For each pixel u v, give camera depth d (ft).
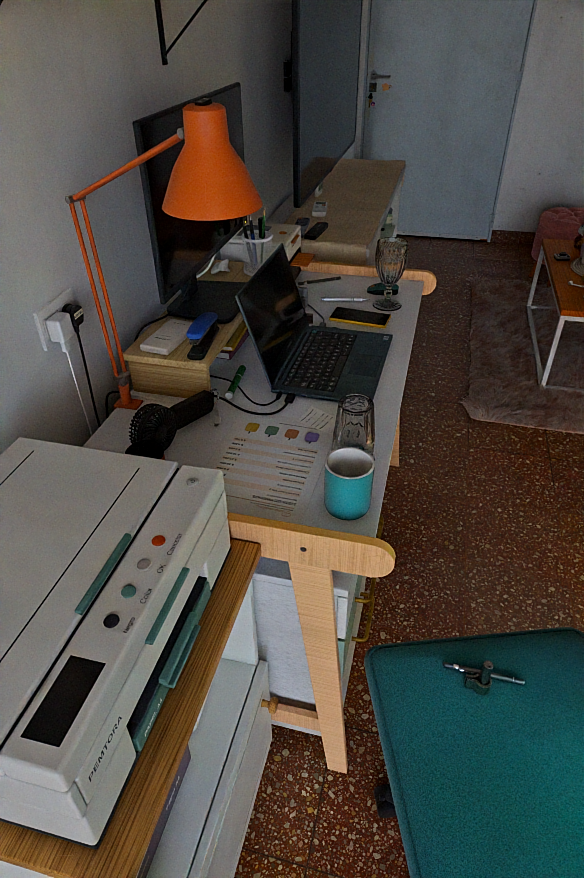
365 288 5.758
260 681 3.679
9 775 1.772
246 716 3.502
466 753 3.143
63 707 1.841
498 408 8.142
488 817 2.884
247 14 5.970
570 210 11.479
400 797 2.987
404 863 4.023
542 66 11.743
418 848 2.804
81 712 1.829
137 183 4.336
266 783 4.429
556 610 5.639
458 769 3.081
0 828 2.083
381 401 4.162
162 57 4.420
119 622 2.088
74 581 2.219
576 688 3.371
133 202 4.318
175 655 2.399
